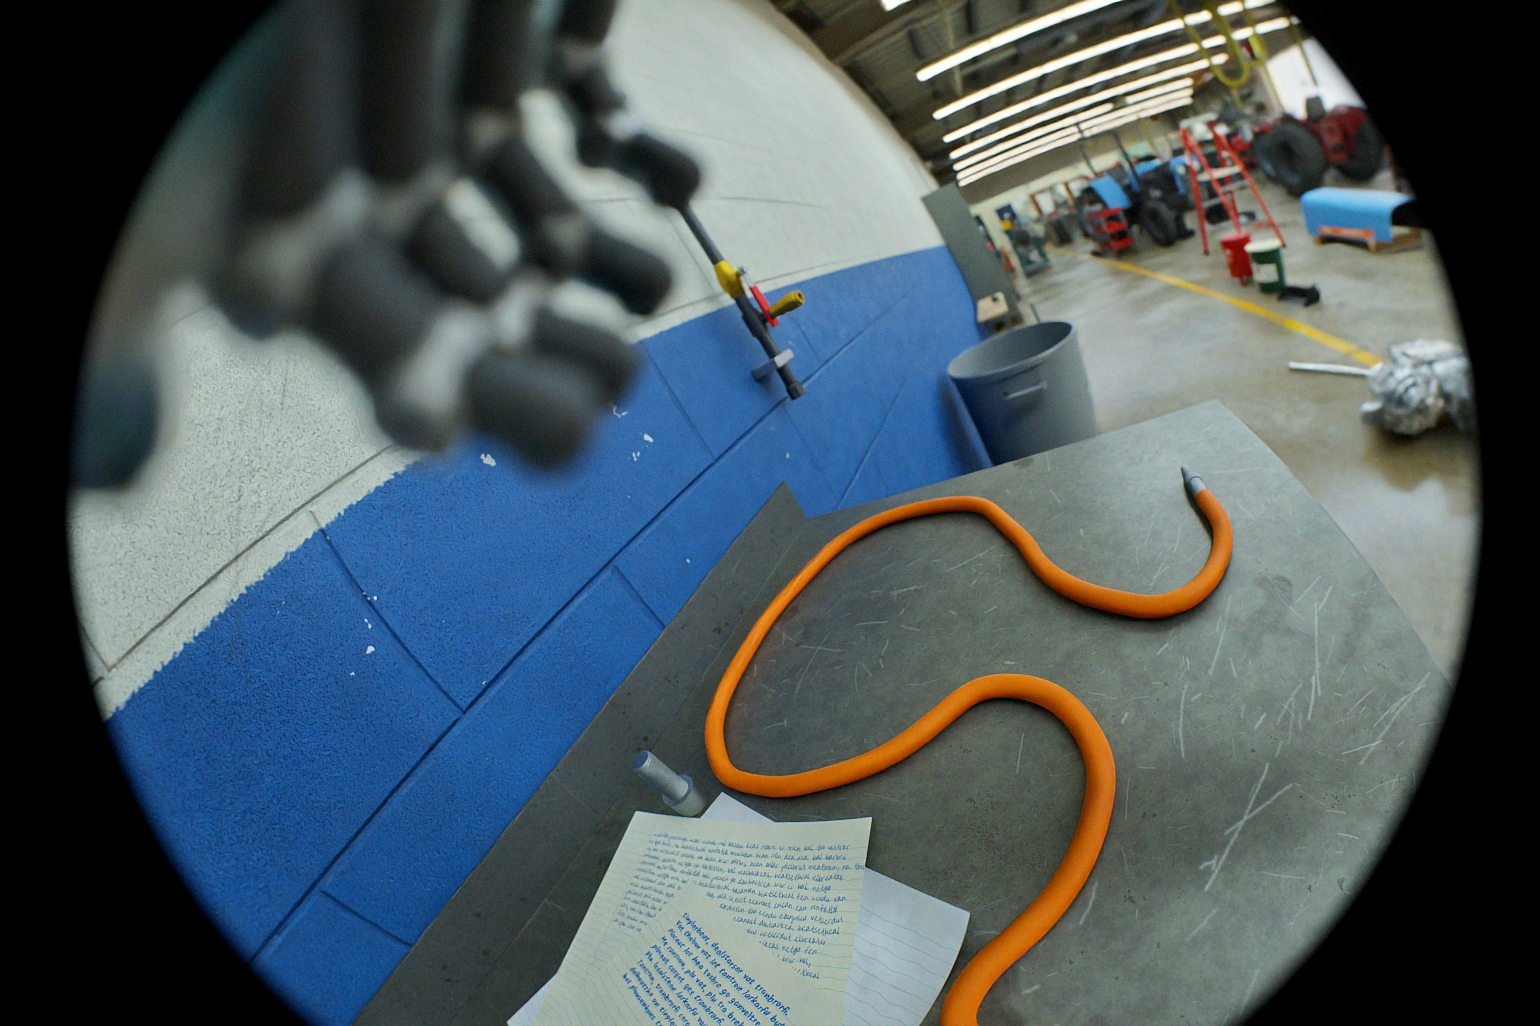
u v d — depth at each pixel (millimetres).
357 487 235
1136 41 3624
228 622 131
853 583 457
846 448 848
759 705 364
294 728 150
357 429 240
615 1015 128
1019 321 4474
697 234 591
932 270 2565
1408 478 410
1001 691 236
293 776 135
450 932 162
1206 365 1614
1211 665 156
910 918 142
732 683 396
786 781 257
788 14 3448
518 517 345
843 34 3736
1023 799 175
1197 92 7108
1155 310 2580
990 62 5733
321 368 216
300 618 178
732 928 176
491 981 154
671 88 721
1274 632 135
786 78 1608
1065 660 235
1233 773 104
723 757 309
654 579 444
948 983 105
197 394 126
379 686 213
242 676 130
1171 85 5874
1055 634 257
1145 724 162
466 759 246
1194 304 2236
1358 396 701
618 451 448
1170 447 319
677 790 278
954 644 309
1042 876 131
